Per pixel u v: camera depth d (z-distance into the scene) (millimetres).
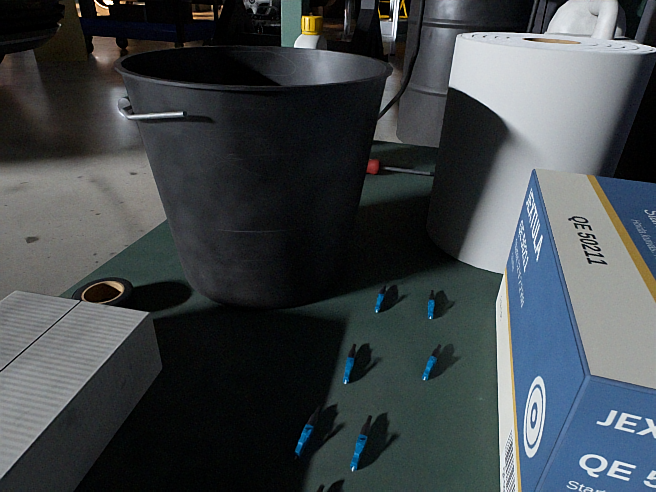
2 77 2425
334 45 2999
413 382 373
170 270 504
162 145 363
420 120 1529
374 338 418
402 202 689
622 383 178
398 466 306
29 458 243
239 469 300
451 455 315
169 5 3070
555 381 219
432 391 365
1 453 239
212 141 340
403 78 1581
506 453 295
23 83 2310
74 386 280
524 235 375
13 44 1645
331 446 318
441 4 1344
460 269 528
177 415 336
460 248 537
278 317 440
